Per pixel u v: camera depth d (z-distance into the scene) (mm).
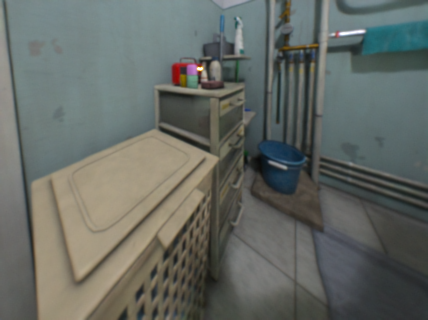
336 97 849
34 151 376
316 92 851
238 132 619
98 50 488
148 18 647
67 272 174
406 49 628
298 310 437
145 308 216
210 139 466
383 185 757
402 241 605
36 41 371
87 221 221
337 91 845
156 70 695
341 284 483
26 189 367
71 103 434
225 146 504
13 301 348
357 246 585
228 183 543
